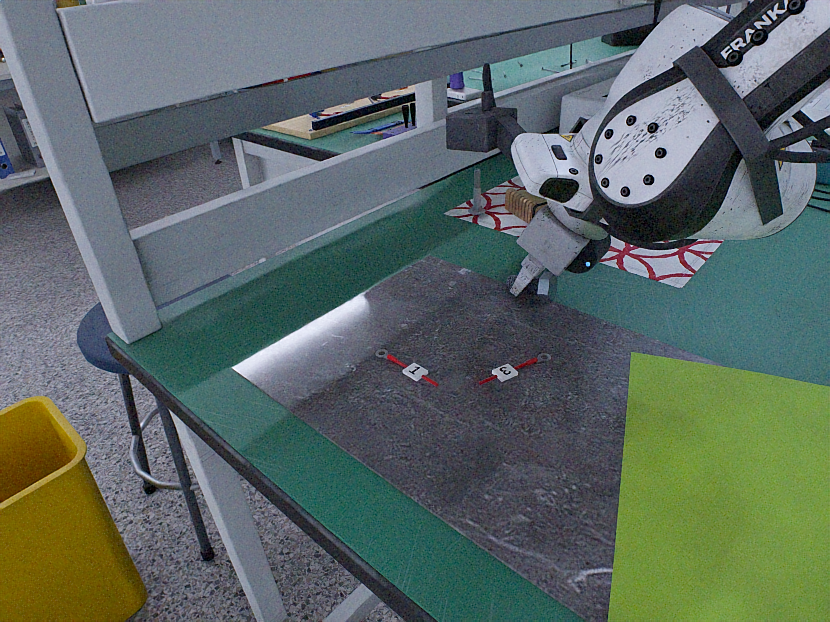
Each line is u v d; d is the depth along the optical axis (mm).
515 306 589
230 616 1131
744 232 387
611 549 350
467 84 1638
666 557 342
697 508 370
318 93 638
